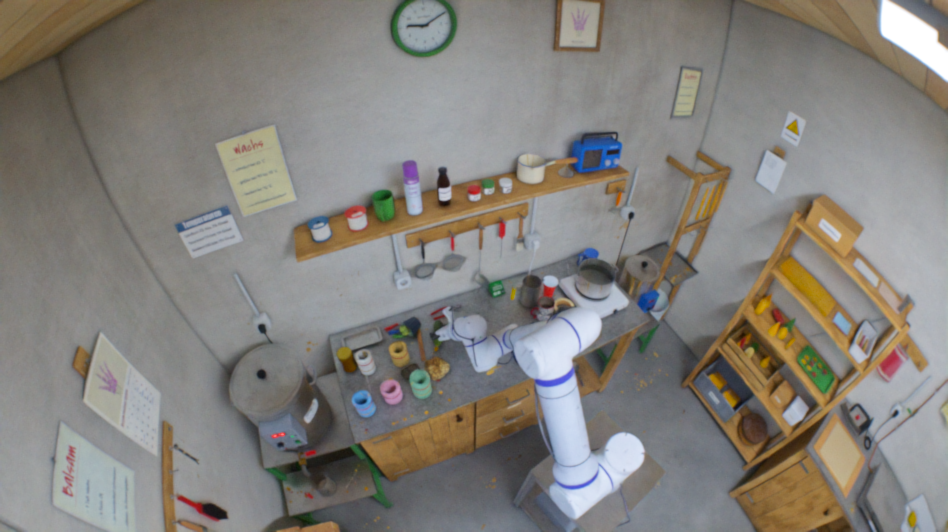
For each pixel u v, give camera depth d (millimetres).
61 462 387
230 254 1285
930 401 603
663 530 1635
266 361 1425
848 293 1208
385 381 1518
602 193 1920
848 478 897
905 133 659
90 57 587
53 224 570
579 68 1357
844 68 874
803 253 1478
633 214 2041
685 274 2317
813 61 1034
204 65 829
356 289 1675
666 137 1831
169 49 736
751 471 1774
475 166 1500
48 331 493
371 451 1592
